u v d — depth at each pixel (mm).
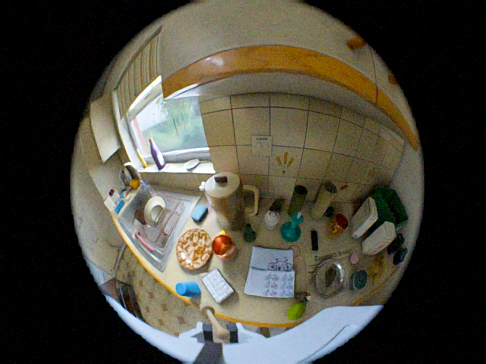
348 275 222
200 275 328
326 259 319
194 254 391
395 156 192
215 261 379
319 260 326
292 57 54
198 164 688
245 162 510
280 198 614
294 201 448
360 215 330
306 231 443
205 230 493
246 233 420
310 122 333
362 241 304
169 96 95
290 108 324
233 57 63
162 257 364
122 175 781
